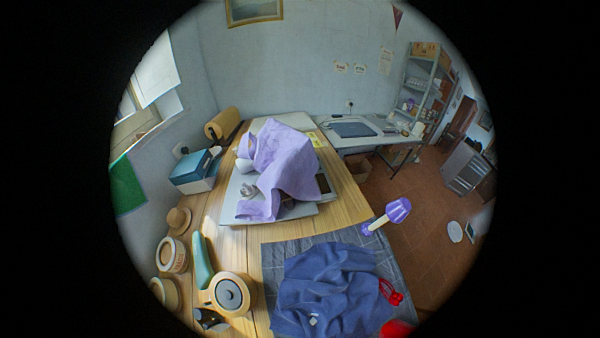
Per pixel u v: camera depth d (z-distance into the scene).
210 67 0.517
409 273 0.522
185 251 0.176
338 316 0.112
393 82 0.881
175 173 0.264
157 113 0.298
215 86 0.645
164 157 0.283
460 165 0.817
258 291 0.159
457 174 0.859
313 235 0.265
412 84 0.744
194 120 0.495
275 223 0.290
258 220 0.262
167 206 0.267
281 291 0.155
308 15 0.397
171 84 0.218
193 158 0.323
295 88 0.858
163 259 0.111
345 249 0.230
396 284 0.139
